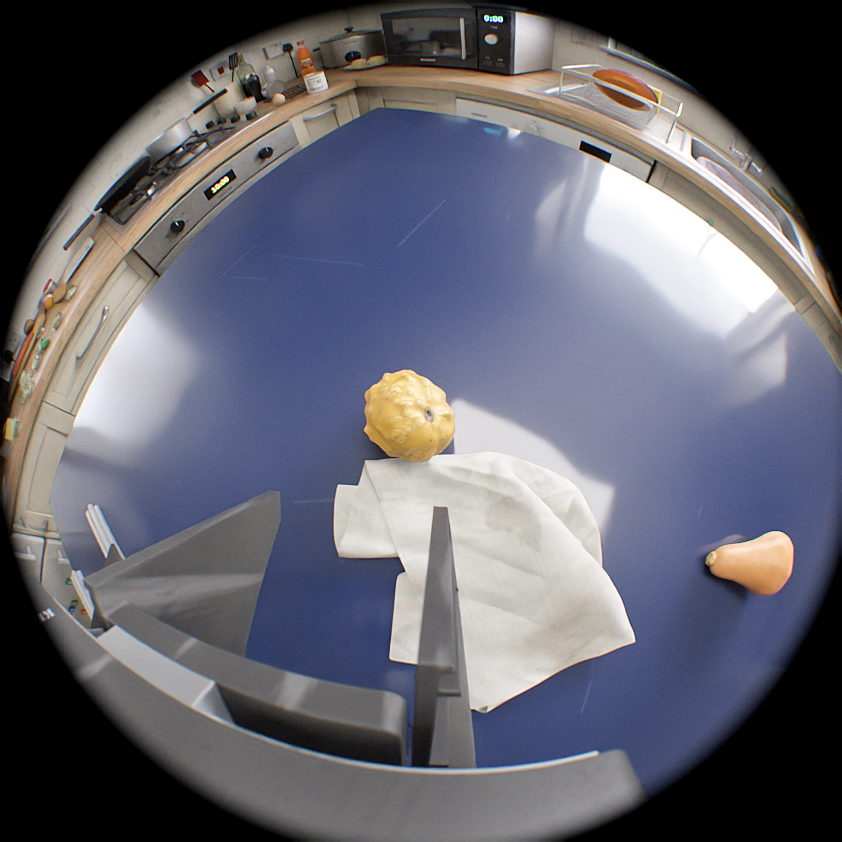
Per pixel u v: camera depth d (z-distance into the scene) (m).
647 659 0.207
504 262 0.325
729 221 0.462
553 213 0.347
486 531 0.234
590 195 0.358
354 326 0.315
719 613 0.206
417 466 0.256
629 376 0.281
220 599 0.068
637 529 0.244
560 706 0.205
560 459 0.266
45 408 0.463
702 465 0.251
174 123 0.525
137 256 0.566
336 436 0.286
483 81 0.547
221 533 0.072
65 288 0.461
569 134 0.569
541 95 0.505
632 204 0.353
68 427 0.575
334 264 0.342
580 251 0.326
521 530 0.223
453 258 0.331
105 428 0.317
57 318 0.422
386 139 0.432
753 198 0.466
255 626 0.243
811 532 0.201
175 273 0.381
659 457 0.258
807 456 0.231
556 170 0.378
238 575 0.078
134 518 0.278
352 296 0.326
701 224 0.344
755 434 0.251
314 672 0.229
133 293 0.624
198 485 0.283
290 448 0.286
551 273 0.318
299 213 0.380
